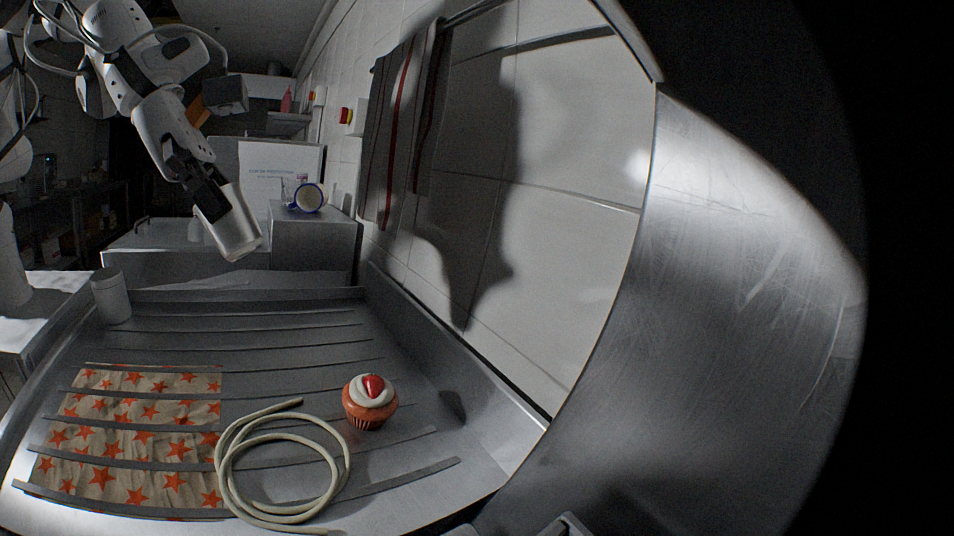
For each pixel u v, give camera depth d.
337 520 0.210
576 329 0.250
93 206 2.877
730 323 0.065
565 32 0.221
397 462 0.292
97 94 0.214
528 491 0.168
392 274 0.651
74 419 0.202
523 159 0.313
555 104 0.258
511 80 0.313
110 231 2.800
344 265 0.829
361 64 0.853
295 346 0.493
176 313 0.507
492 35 0.327
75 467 0.149
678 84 0.079
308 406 0.364
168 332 0.446
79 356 0.305
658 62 0.074
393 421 0.358
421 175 0.383
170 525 0.151
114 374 0.306
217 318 0.530
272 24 1.893
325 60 1.426
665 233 0.103
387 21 0.657
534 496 0.161
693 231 0.087
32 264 1.440
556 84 0.251
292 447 0.292
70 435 0.180
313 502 0.219
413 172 0.396
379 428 0.343
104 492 0.145
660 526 0.063
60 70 0.168
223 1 1.406
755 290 0.053
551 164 0.276
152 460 0.212
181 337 0.444
